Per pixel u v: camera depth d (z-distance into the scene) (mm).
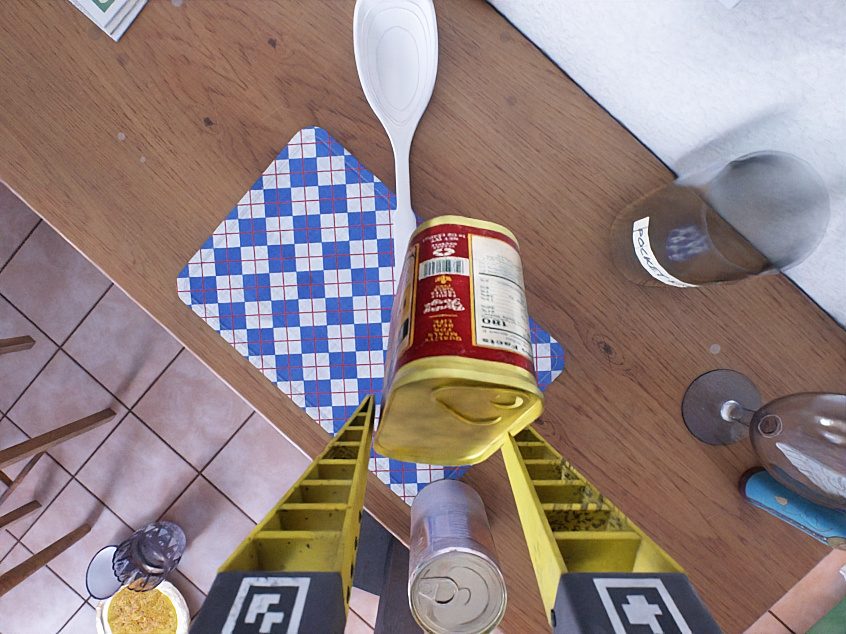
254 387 405
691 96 298
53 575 1409
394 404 157
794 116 255
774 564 392
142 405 1355
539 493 143
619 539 120
